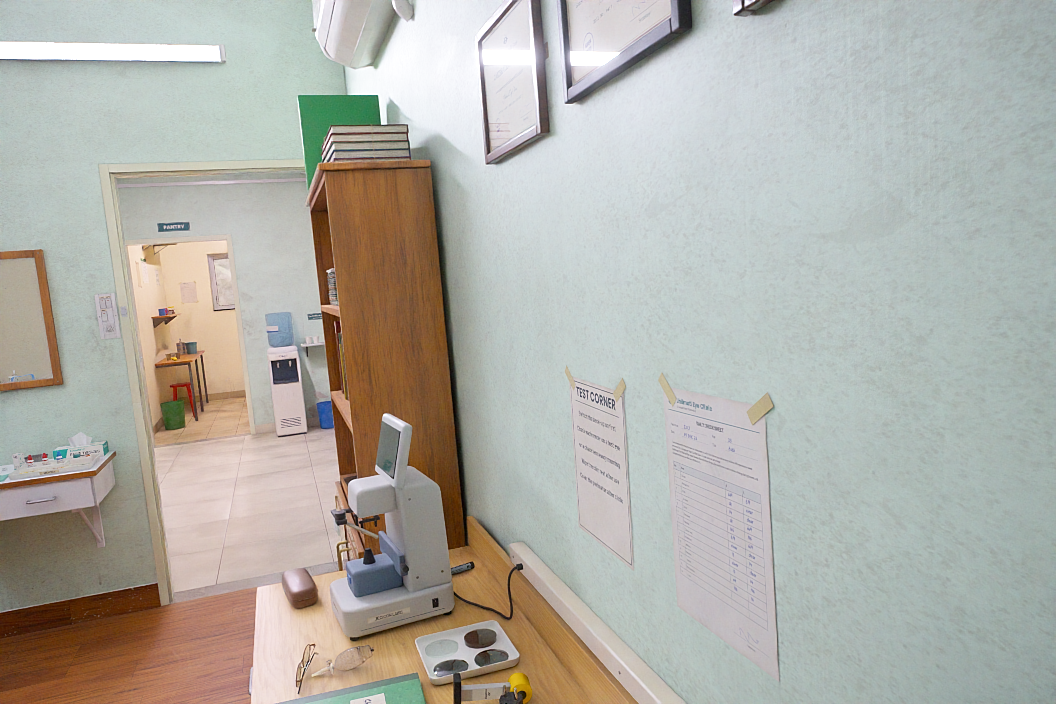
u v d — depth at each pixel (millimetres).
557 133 1191
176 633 3323
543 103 1209
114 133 3410
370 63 2809
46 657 3193
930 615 585
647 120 916
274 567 4030
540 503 1490
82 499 3130
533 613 1491
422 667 1384
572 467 1297
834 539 680
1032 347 481
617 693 1118
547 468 1425
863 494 639
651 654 1078
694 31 799
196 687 2845
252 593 3701
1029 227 474
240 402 10446
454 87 1754
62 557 3483
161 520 3641
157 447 7661
